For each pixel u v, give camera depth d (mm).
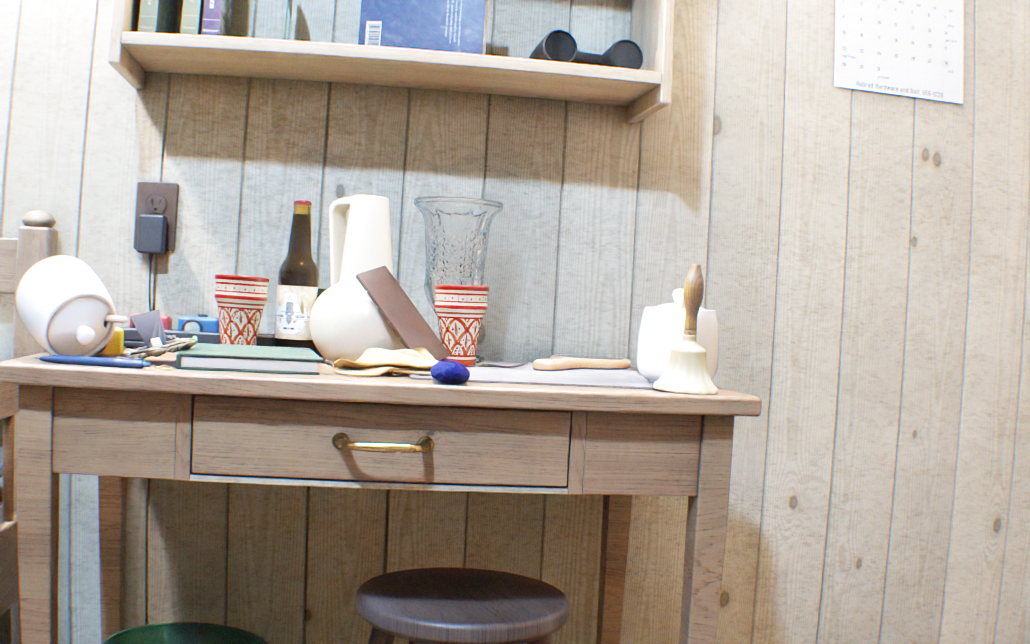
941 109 1943
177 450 1216
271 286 1746
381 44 1654
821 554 1920
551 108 1818
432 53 1571
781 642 1911
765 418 1895
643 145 1846
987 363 1971
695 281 1321
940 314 1950
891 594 1948
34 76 1671
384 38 1654
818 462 1914
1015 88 1971
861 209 1918
